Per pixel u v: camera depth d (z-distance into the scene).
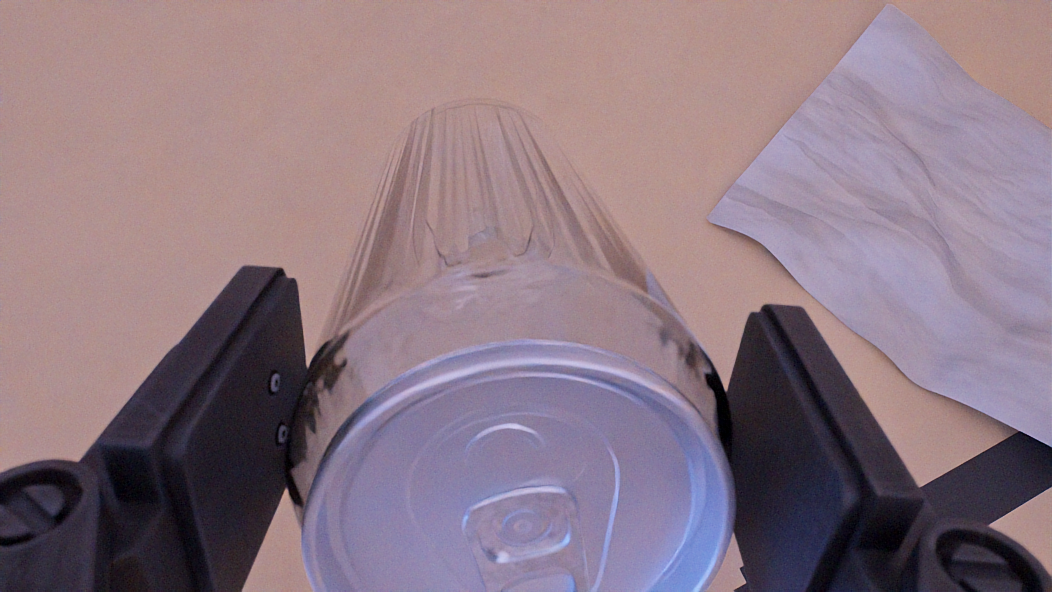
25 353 0.283
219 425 0.075
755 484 0.093
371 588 0.092
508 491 0.087
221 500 0.077
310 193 0.325
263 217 0.318
